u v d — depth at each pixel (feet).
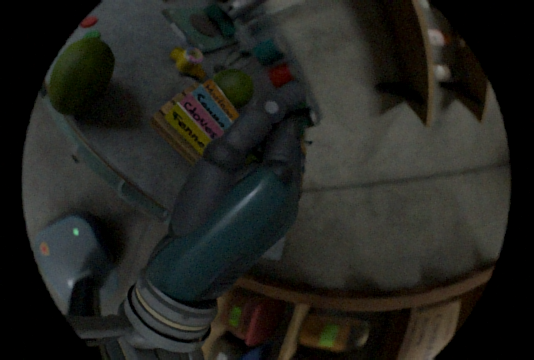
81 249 0.766
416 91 0.873
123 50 0.258
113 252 1.583
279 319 1.942
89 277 0.690
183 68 0.514
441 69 0.448
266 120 0.231
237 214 0.201
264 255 0.968
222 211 0.202
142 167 0.417
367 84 1.376
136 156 0.397
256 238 0.224
